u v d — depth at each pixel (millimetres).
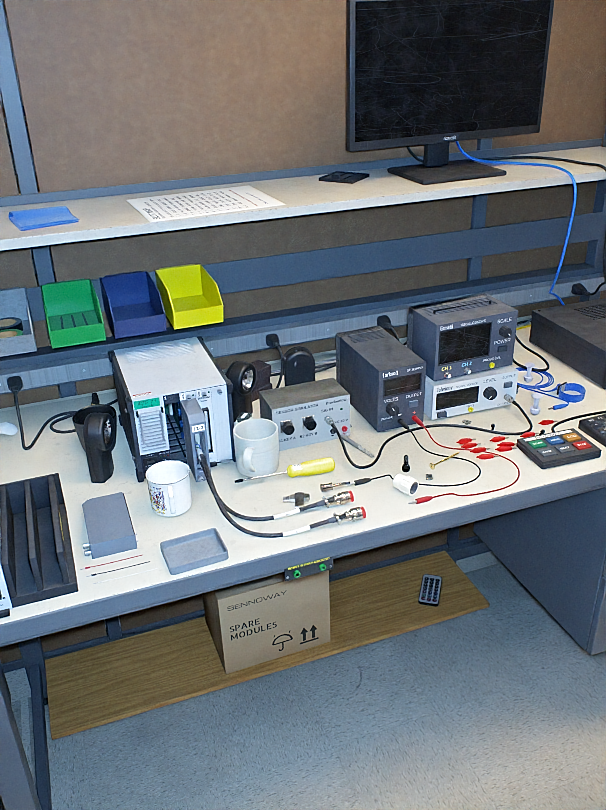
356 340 1684
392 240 1852
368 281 1977
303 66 1684
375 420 1606
